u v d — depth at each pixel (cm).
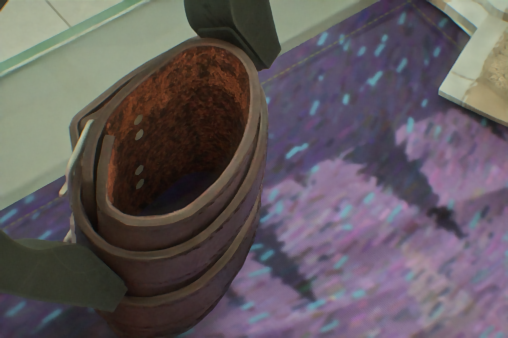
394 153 46.5
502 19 49.0
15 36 180.8
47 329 41.6
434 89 48.4
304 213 44.8
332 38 49.5
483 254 44.3
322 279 43.3
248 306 42.5
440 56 49.3
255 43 40.6
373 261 43.9
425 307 42.9
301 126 47.0
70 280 36.4
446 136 47.1
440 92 48.0
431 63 49.1
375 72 48.7
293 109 47.4
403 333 42.3
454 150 46.8
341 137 46.8
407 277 43.6
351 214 44.9
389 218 44.9
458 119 47.6
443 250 44.3
